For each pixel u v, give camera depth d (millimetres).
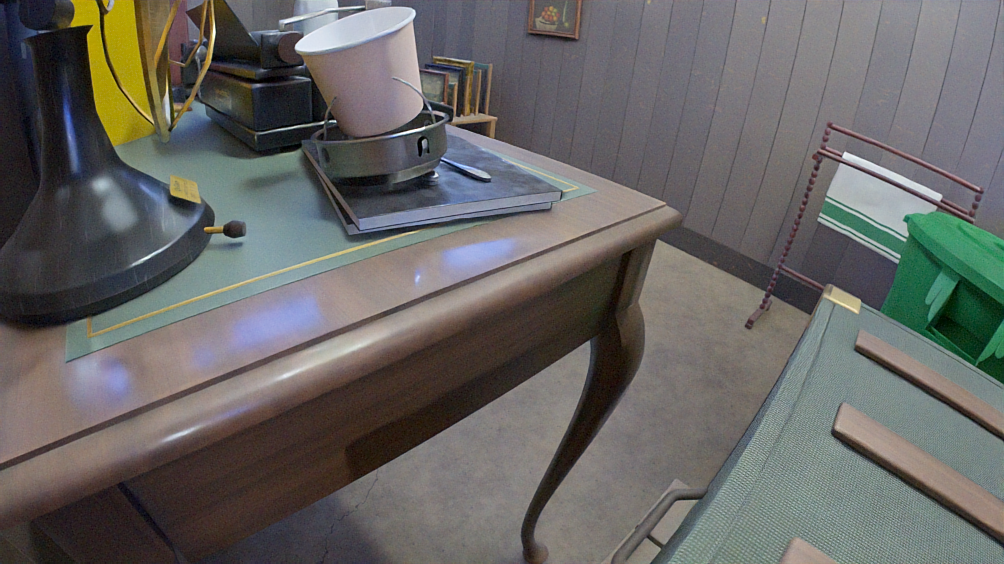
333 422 252
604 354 499
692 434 1130
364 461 290
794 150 1589
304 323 214
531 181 374
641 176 2198
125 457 140
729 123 1767
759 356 1452
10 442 117
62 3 157
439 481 961
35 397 139
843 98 1361
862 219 1290
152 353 179
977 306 562
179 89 736
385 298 240
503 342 343
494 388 366
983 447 210
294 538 787
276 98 422
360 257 274
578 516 907
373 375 259
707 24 1668
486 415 1150
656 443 1100
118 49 438
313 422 241
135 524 165
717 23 1634
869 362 301
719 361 1415
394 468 978
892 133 1256
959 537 153
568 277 315
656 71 1937
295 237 290
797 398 265
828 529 175
